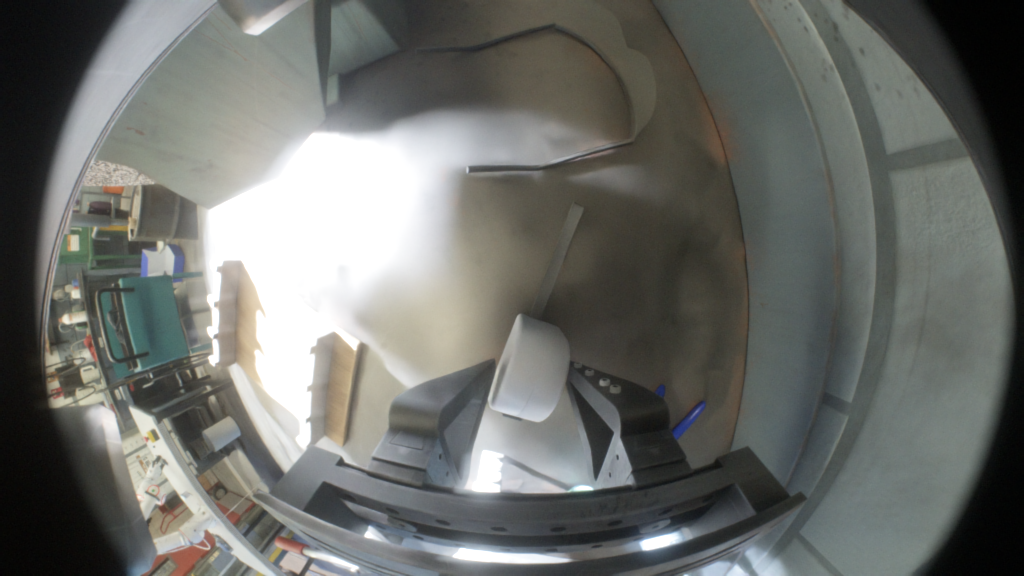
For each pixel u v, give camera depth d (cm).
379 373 16.2
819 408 9.6
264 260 14.3
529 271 15.9
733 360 18.1
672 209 15.9
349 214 14.6
